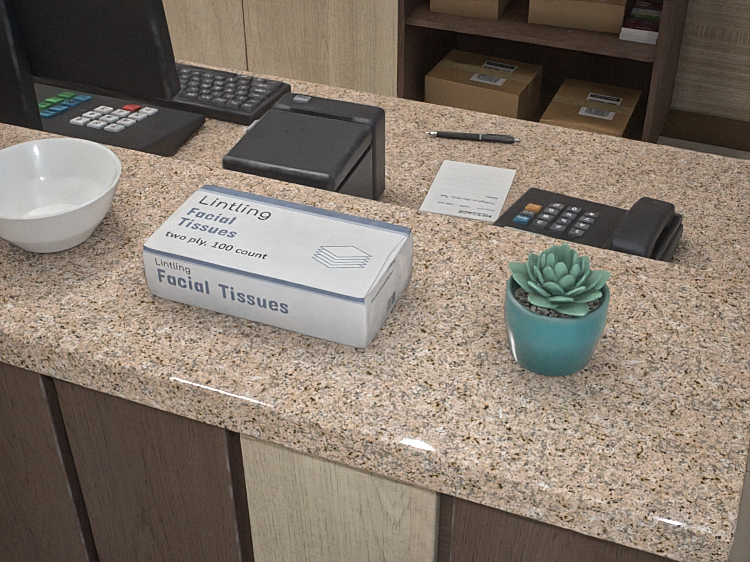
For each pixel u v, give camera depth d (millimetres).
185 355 884
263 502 994
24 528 1198
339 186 1264
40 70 1398
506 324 855
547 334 823
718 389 845
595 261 989
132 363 876
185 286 926
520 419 820
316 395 843
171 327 914
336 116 1344
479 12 2977
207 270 904
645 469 776
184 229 938
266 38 3190
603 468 777
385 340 898
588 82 3265
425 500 904
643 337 899
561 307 820
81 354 887
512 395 842
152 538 1105
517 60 3469
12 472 1139
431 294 950
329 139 1295
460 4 2983
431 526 921
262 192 1092
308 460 934
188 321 921
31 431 1079
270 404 835
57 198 1066
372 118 1341
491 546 905
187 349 890
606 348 888
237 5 3163
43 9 1320
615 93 3203
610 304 936
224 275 900
